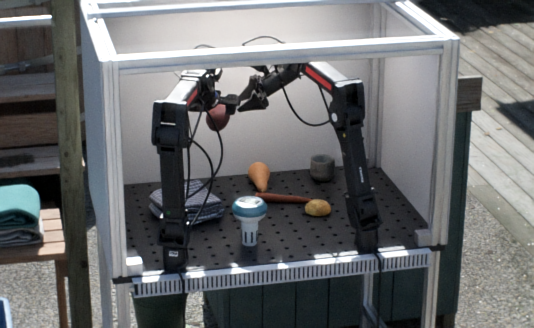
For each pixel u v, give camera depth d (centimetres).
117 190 304.5
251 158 377.5
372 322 392.3
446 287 422.7
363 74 375.9
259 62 299.8
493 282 462.8
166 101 303.8
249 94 351.3
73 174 375.1
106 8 346.2
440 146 320.2
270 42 364.9
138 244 331.3
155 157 369.9
